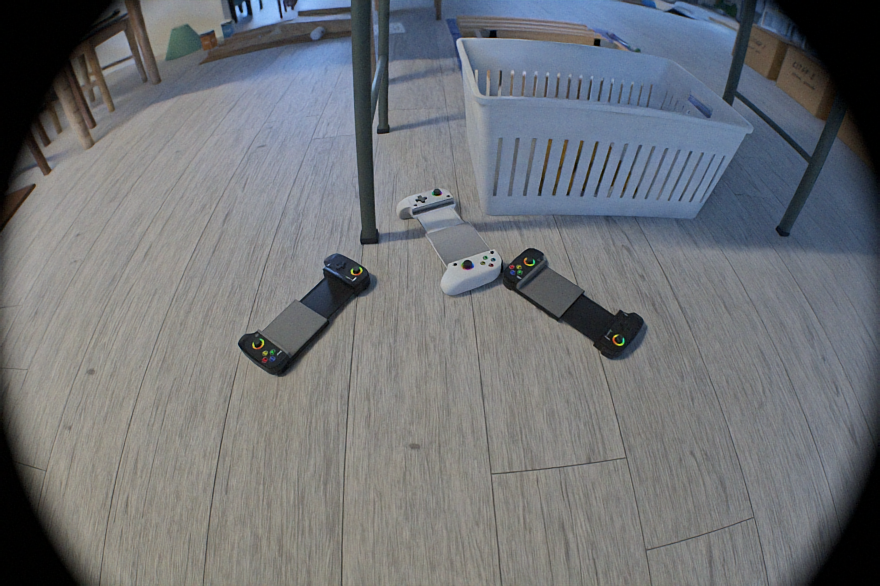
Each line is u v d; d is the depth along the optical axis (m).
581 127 0.650
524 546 0.454
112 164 1.097
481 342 0.642
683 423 0.546
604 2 2.803
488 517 0.479
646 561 0.429
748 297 0.698
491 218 0.825
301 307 0.667
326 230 0.808
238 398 0.578
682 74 0.811
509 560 0.444
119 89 1.750
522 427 0.554
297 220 0.831
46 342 0.634
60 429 0.518
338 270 0.702
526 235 0.793
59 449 0.495
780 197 0.940
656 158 0.701
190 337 0.647
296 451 0.531
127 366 0.606
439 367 0.615
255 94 1.326
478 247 0.739
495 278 0.709
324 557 0.444
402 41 1.663
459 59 1.457
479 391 0.590
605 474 0.507
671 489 0.486
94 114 1.529
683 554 0.428
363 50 0.488
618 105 0.606
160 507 0.463
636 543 0.445
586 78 0.907
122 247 0.808
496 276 0.705
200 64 1.754
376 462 0.525
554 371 0.608
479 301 0.692
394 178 0.917
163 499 0.471
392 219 0.825
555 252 0.764
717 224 0.837
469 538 0.463
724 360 0.610
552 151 0.695
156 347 0.633
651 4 2.976
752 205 0.899
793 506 0.441
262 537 0.454
